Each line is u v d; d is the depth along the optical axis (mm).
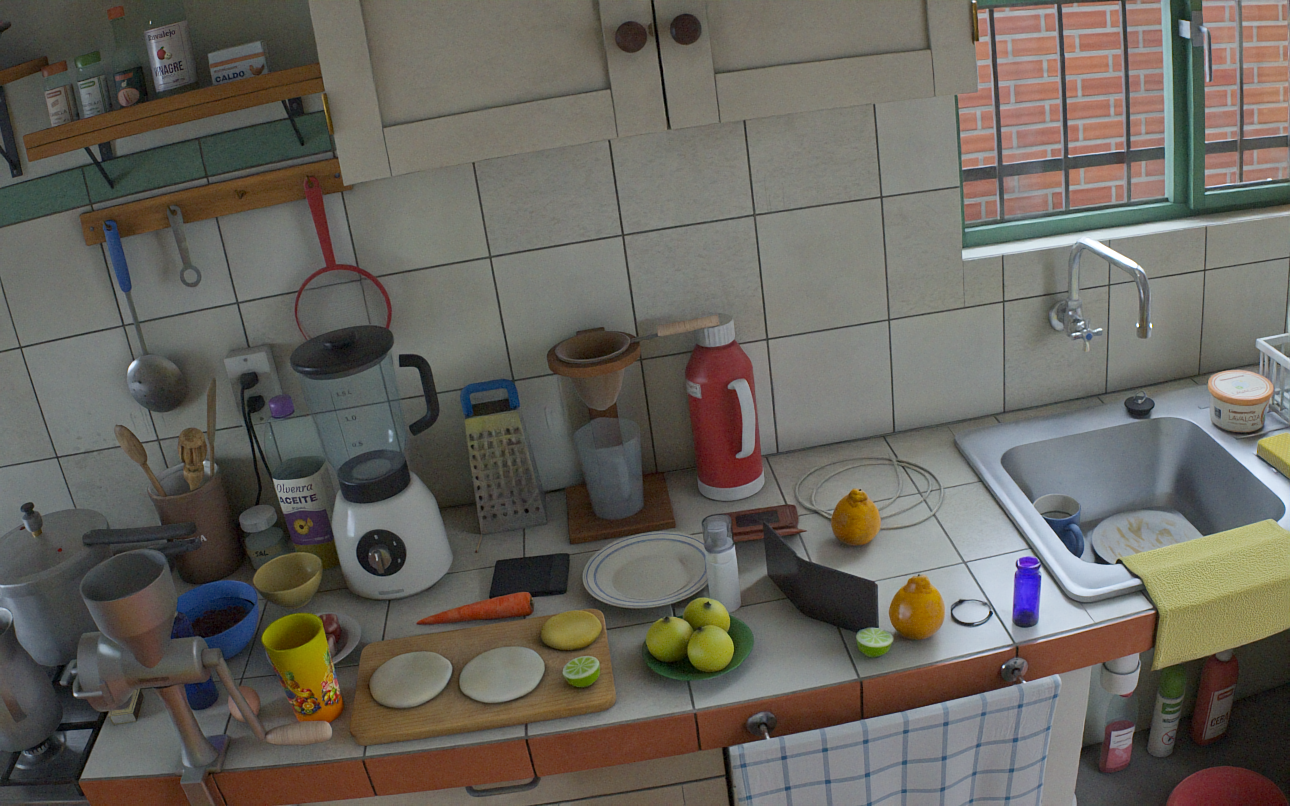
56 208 1550
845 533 1523
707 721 1277
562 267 1672
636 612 1477
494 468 1679
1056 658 1299
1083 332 1690
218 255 1609
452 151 1296
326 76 1245
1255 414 1613
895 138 1641
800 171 1648
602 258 1672
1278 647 2161
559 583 1549
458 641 1437
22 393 1658
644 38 1237
